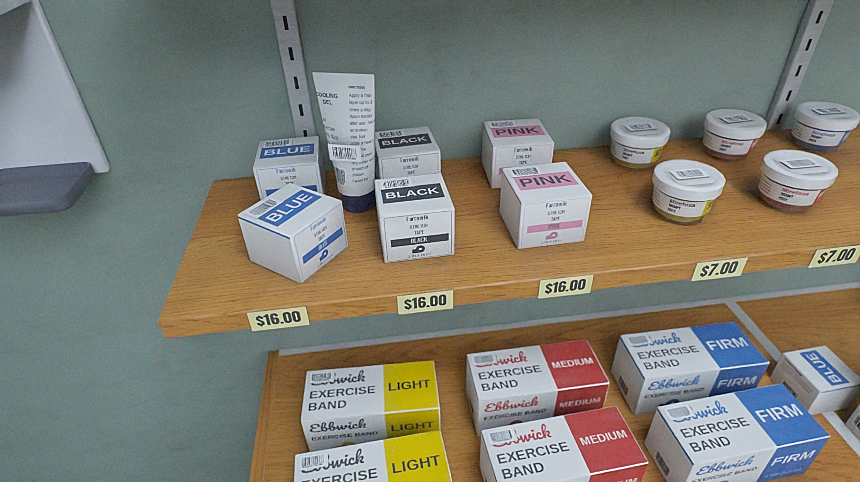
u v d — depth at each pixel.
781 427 0.616
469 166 0.651
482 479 0.657
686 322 0.864
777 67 0.669
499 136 0.593
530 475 0.578
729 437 0.608
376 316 0.830
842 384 0.691
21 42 0.531
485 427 0.695
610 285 0.491
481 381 0.683
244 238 0.491
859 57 0.676
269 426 0.729
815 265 0.510
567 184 0.502
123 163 0.631
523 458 0.594
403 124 0.648
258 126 0.626
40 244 0.679
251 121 0.621
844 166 0.622
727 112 0.649
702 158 0.649
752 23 0.631
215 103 0.603
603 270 0.481
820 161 0.542
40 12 0.520
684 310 0.886
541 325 0.868
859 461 0.661
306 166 0.557
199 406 0.899
